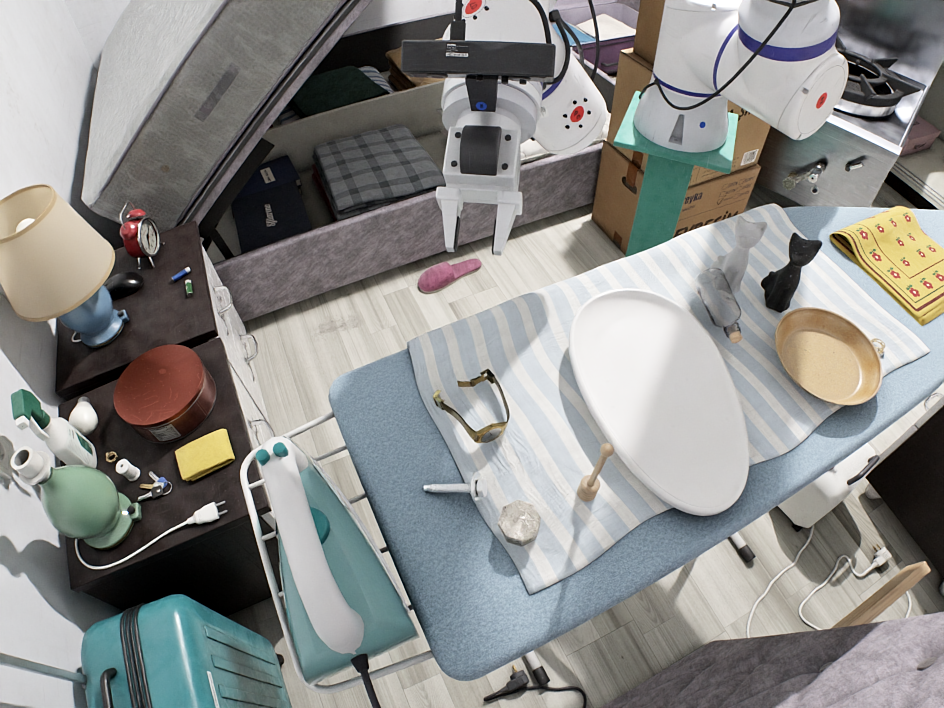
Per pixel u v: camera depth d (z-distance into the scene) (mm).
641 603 1315
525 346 688
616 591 511
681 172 1135
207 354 1166
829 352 655
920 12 1714
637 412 608
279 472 465
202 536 932
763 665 815
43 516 935
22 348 1069
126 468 958
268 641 1187
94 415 1042
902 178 2190
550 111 602
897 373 641
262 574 1170
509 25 497
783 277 662
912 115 1754
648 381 630
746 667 880
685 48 907
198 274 1317
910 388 627
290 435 649
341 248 1793
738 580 1330
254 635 1111
